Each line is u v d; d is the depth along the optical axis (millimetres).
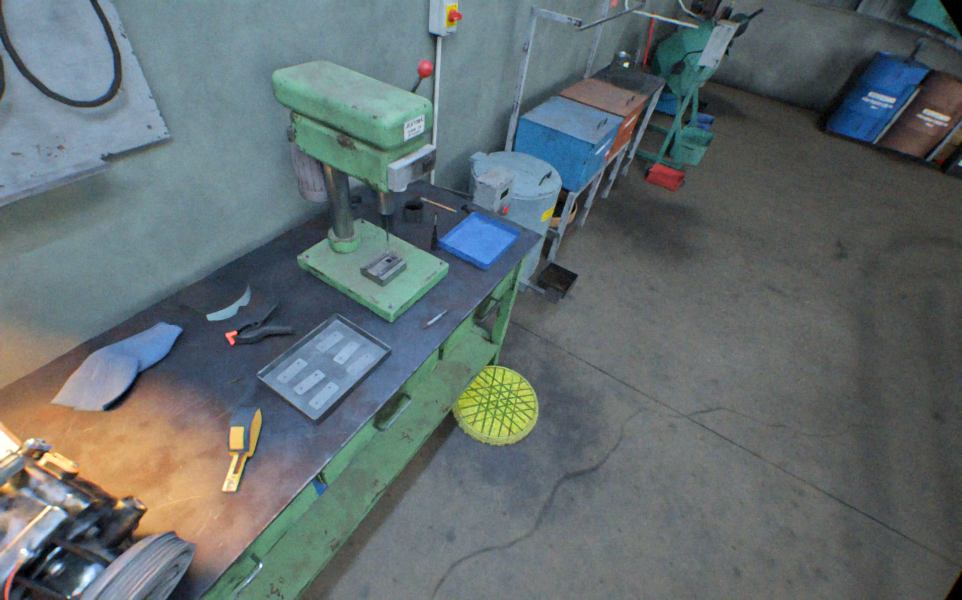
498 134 2514
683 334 2406
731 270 2904
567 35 2675
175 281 1191
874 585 1571
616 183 3600
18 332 927
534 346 2214
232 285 1182
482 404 1869
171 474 817
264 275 1224
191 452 850
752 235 3266
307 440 897
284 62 1154
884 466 1945
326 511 1377
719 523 1673
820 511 1756
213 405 926
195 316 1091
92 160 874
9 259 853
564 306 2453
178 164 1046
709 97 5658
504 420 1835
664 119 4850
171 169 1038
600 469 1777
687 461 1849
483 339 1975
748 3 5495
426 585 1414
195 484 809
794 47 5497
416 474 1673
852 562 1624
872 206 3886
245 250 1347
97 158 881
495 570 1469
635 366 2198
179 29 914
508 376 2005
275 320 1113
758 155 4426
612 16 2139
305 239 1359
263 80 1128
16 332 924
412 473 1674
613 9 3165
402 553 1473
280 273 1238
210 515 775
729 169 4087
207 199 1155
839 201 3877
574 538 1573
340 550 1457
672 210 3391
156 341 980
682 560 1561
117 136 897
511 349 2181
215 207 1186
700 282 2767
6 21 673
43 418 862
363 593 1378
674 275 2787
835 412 2136
